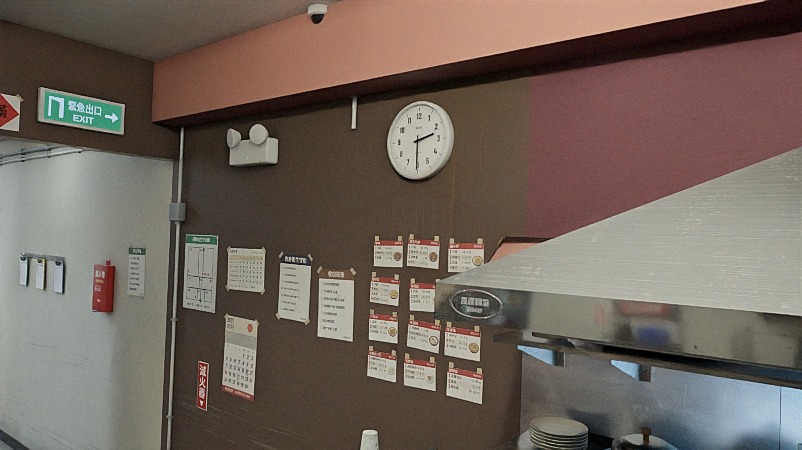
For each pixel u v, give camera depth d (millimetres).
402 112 2202
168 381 3228
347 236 2402
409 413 2164
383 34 2096
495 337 1614
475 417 1985
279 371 2639
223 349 2915
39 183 4524
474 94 2039
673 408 1591
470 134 2043
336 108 2472
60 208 4251
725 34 1549
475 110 2033
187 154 3197
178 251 3197
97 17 2510
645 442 1480
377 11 2119
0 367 4907
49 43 2726
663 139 1637
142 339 3427
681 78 1613
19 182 4797
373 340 2290
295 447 2551
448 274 2078
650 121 1661
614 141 1724
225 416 2883
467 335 2015
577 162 1793
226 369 2890
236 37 2666
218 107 2735
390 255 2249
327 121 2504
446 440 2056
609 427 1698
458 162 2070
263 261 2740
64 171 4232
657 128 1648
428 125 2135
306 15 2366
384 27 2095
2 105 2577
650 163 1657
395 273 2232
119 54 2989
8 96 2595
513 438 1728
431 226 2134
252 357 2764
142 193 3496
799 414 1413
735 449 1495
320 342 2478
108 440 3644
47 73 2721
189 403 3089
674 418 1589
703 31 1550
